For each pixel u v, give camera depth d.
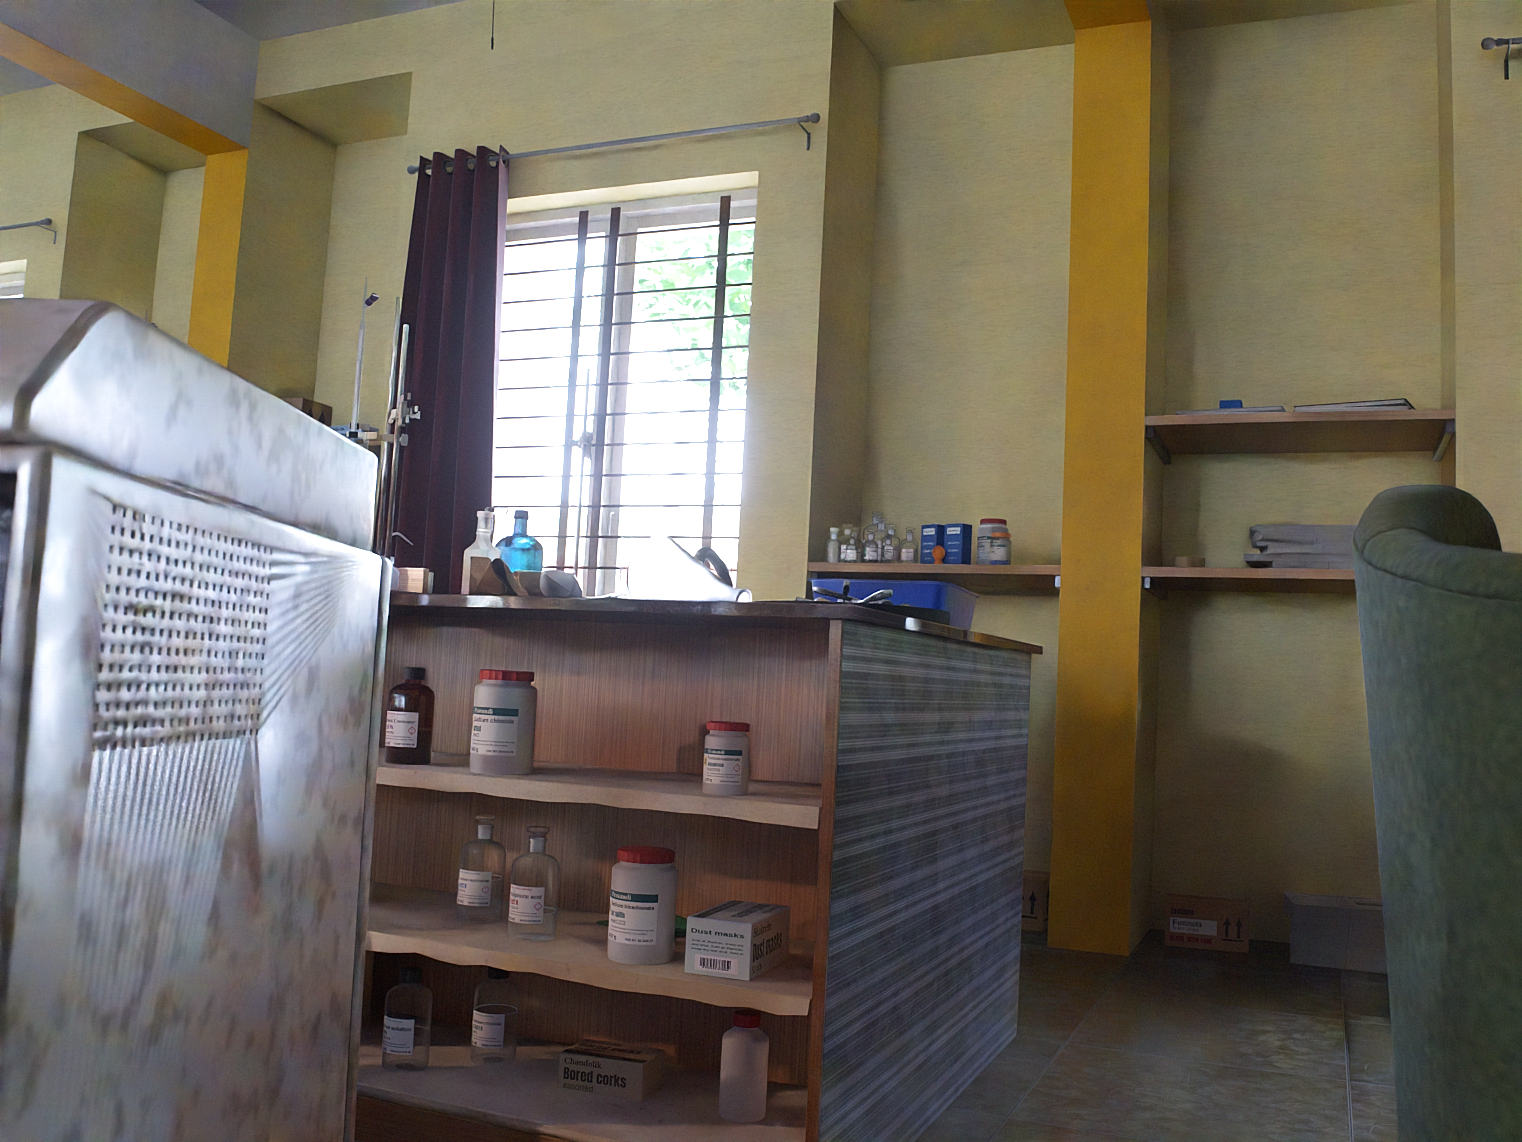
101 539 0.681
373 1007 2.654
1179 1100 2.598
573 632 2.559
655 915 2.054
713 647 2.442
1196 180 4.760
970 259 5.060
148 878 0.751
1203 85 4.782
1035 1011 3.297
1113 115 4.339
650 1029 2.416
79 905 0.673
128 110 5.434
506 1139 2.047
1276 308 4.611
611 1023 2.447
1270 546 4.062
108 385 0.707
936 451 5.038
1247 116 4.711
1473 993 0.749
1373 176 4.526
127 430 0.731
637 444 4.926
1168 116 4.786
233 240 5.793
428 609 2.343
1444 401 4.246
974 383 5.007
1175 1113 2.514
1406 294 4.450
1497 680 0.719
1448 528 0.999
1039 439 4.890
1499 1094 0.731
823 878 1.888
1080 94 4.389
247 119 5.804
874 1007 2.080
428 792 2.652
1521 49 3.878
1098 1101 2.573
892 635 2.135
